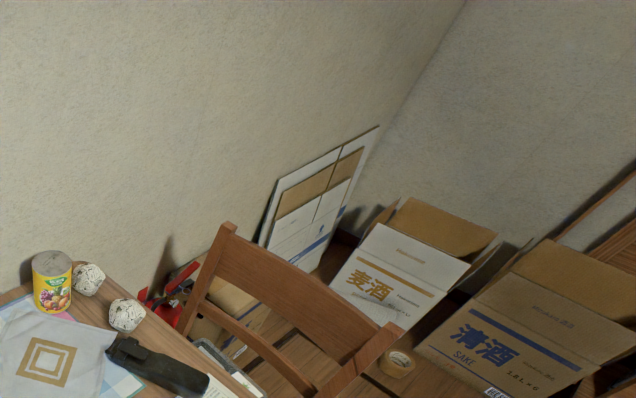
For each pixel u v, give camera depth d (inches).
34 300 32.28
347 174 66.06
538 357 53.45
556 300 49.26
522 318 52.91
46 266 29.39
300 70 41.22
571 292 55.97
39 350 29.52
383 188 73.44
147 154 34.89
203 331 51.30
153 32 27.30
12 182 28.01
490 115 58.82
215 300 48.31
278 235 61.11
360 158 65.93
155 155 35.64
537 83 54.09
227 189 47.73
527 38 53.01
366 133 63.21
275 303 34.00
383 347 27.54
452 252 64.10
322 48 41.13
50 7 22.13
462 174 64.17
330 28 39.76
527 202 59.97
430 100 63.09
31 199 30.05
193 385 26.18
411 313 63.69
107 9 24.24
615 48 48.28
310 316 31.76
